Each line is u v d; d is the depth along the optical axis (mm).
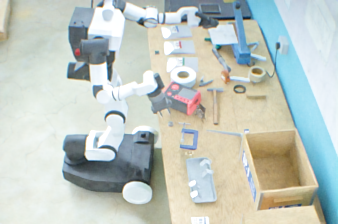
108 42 2903
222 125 3275
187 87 3318
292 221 2667
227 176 3064
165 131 3225
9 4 5121
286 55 3361
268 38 3720
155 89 3005
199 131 3238
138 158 3955
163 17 3248
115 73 3411
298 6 2996
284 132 2995
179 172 3062
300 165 2987
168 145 3166
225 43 3617
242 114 3306
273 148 3094
